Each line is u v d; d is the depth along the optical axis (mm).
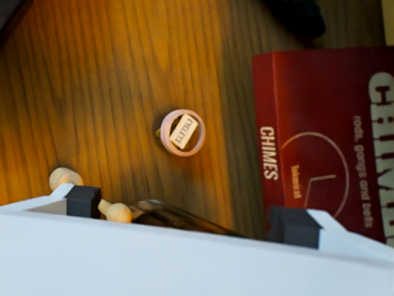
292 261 65
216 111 321
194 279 59
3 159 260
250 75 333
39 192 268
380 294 58
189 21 313
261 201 334
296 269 63
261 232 333
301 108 265
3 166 260
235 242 72
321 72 272
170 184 304
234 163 325
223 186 321
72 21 279
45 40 272
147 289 56
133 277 59
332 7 365
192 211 310
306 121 267
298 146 264
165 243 70
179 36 310
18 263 62
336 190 274
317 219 106
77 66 280
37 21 270
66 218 81
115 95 289
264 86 267
